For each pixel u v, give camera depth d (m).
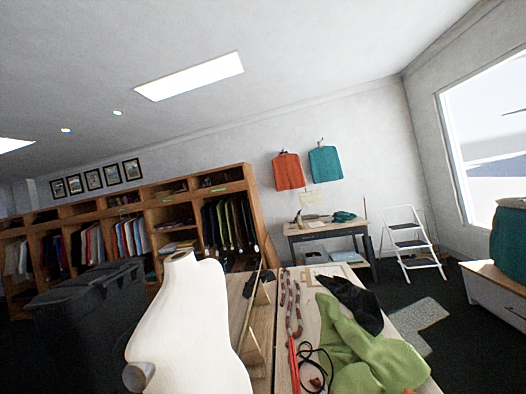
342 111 2.706
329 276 1.197
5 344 2.446
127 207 2.527
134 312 1.540
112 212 2.589
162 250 2.480
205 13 1.092
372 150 2.643
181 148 3.237
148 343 0.326
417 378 0.566
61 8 0.913
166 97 1.883
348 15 1.326
